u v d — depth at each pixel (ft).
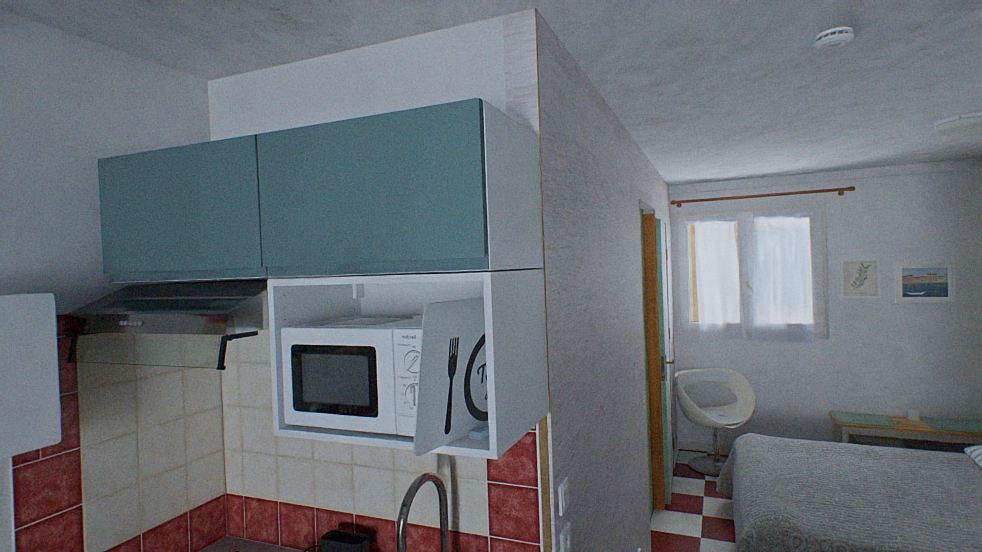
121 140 5.576
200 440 6.272
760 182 16.268
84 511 5.153
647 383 13.128
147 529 5.693
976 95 8.455
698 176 15.537
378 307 5.628
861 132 10.684
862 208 15.447
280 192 4.441
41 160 4.930
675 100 8.002
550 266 5.144
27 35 4.871
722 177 15.919
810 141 11.327
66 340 5.045
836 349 15.780
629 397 9.125
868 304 15.457
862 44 6.167
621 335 8.594
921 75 7.361
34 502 4.795
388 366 4.201
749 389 15.836
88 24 5.014
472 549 5.327
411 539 5.591
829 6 5.185
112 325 4.749
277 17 4.969
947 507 9.096
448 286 5.311
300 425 4.704
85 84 5.286
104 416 5.329
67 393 5.045
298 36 5.377
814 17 5.408
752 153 12.382
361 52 5.688
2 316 4.257
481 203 3.764
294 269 4.476
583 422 6.152
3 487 4.621
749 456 11.481
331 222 4.256
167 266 4.964
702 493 14.141
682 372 16.546
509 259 4.191
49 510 4.897
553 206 5.292
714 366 17.031
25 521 4.734
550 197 5.207
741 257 16.616
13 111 4.754
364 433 4.400
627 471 8.720
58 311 5.014
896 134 11.010
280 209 4.447
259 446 6.345
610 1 4.887
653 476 13.333
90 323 4.863
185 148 4.835
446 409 3.998
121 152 5.572
